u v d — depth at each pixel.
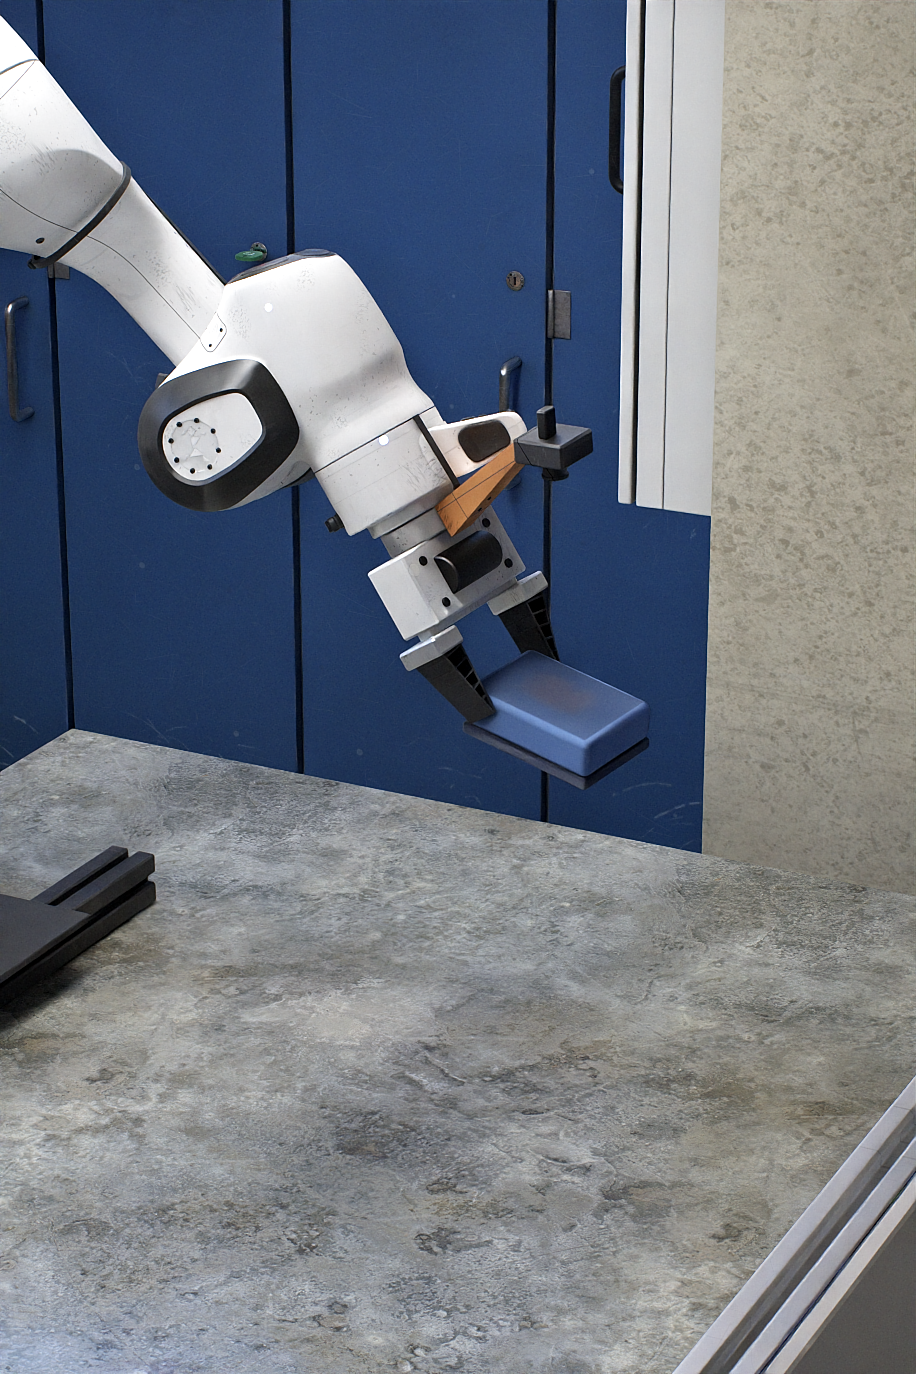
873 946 2.549
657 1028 2.421
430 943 2.554
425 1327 2.046
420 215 3.484
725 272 2.671
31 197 2.123
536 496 3.534
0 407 3.791
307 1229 2.156
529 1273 2.105
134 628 3.811
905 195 2.586
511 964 2.520
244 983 2.490
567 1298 2.077
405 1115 2.299
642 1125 2.285
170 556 3.758
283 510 3.674
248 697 3.775
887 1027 2.422
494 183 3.436
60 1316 2.058
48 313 3.722
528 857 2.705
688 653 3.517
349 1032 2.415
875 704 2.739
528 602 2.174
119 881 2.571
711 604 2.773
